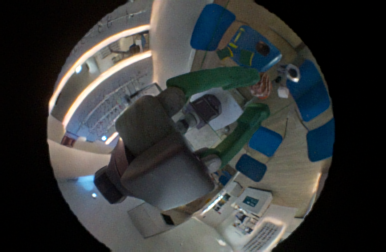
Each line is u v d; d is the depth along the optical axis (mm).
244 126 78
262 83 238
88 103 430
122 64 547
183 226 1976
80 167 412
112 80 559
